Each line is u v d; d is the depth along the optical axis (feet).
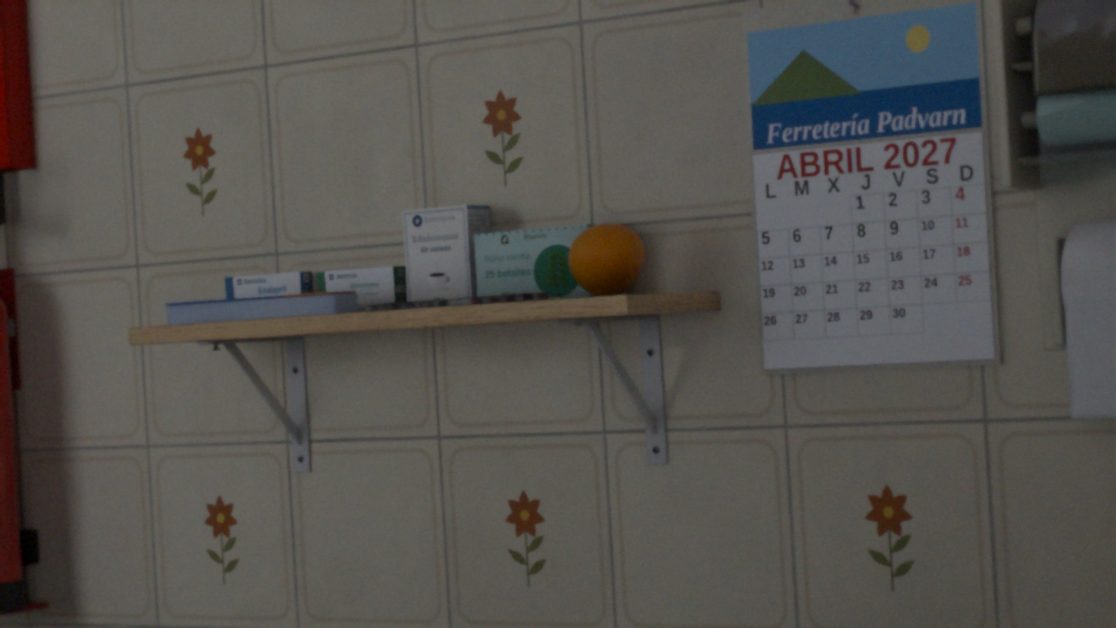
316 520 8.612
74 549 9.253
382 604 8.463
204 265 8.858
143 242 9.016
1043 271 7.088
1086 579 7.067
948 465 7.291
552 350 8.048
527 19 8.061
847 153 7.421
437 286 8.067
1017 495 7.174
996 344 7.175
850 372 7.457
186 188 8.894
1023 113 6.970
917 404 7.339
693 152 7.734
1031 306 7.133
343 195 8.502
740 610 7.692
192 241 8.886
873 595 7.439
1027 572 7.165
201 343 8.249
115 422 9.119
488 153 8.163
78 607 9.251
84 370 9.197
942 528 7.308
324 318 7.851
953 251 7.239
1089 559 7.060
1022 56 6.994
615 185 7.895
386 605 8.454
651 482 7.856
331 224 8.535
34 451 9.352
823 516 7.523
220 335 8.092
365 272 8.262
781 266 7.552
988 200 7.179
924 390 7.326
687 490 7.784
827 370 7.478
